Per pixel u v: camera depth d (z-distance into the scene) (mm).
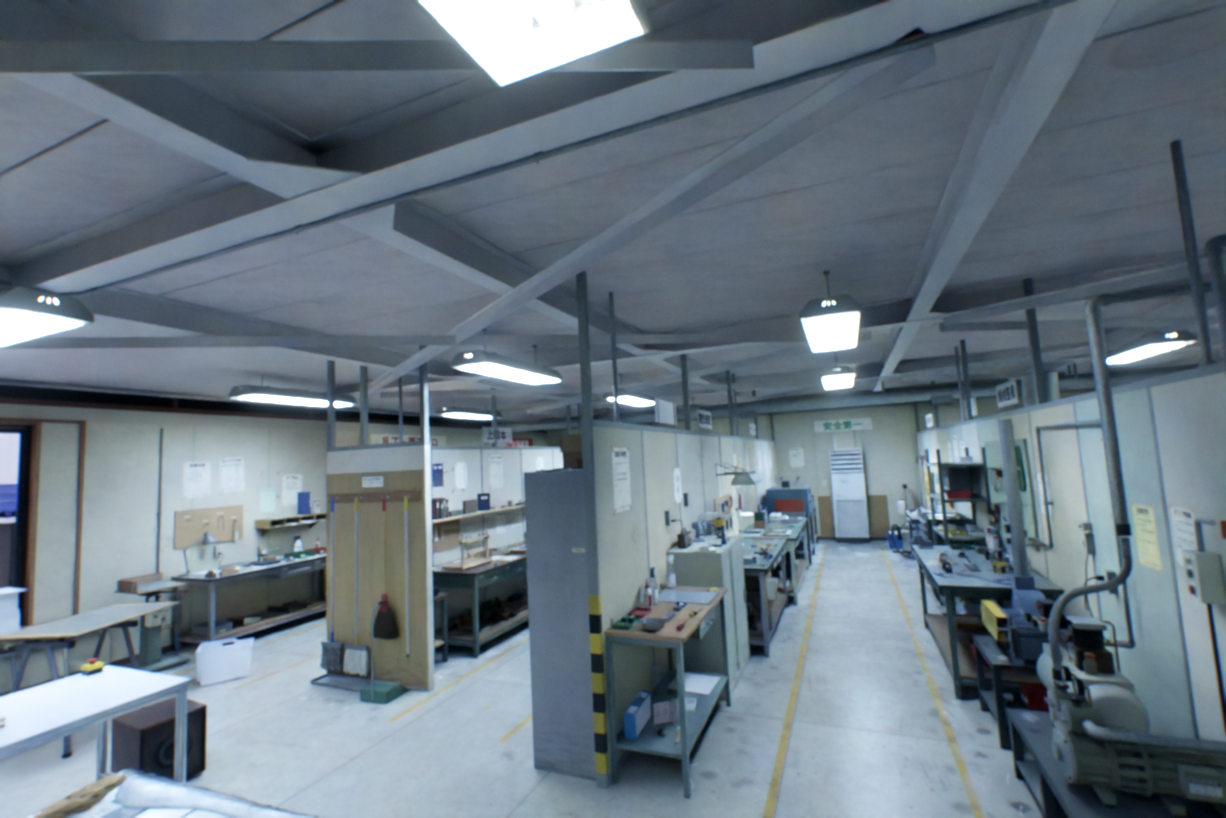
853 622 5850
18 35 1287
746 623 4951
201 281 3270
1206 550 2198
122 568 5689
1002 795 2873
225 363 5235
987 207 2329
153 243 2404
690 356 6505
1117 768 1998
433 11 1021
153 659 5457
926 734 3515
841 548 10240
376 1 1383
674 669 4225
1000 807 2779
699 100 1517
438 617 5859
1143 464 2609
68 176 2096
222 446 6699
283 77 1631
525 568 6195
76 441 5431
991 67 1748
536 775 3268
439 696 4469
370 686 4492
